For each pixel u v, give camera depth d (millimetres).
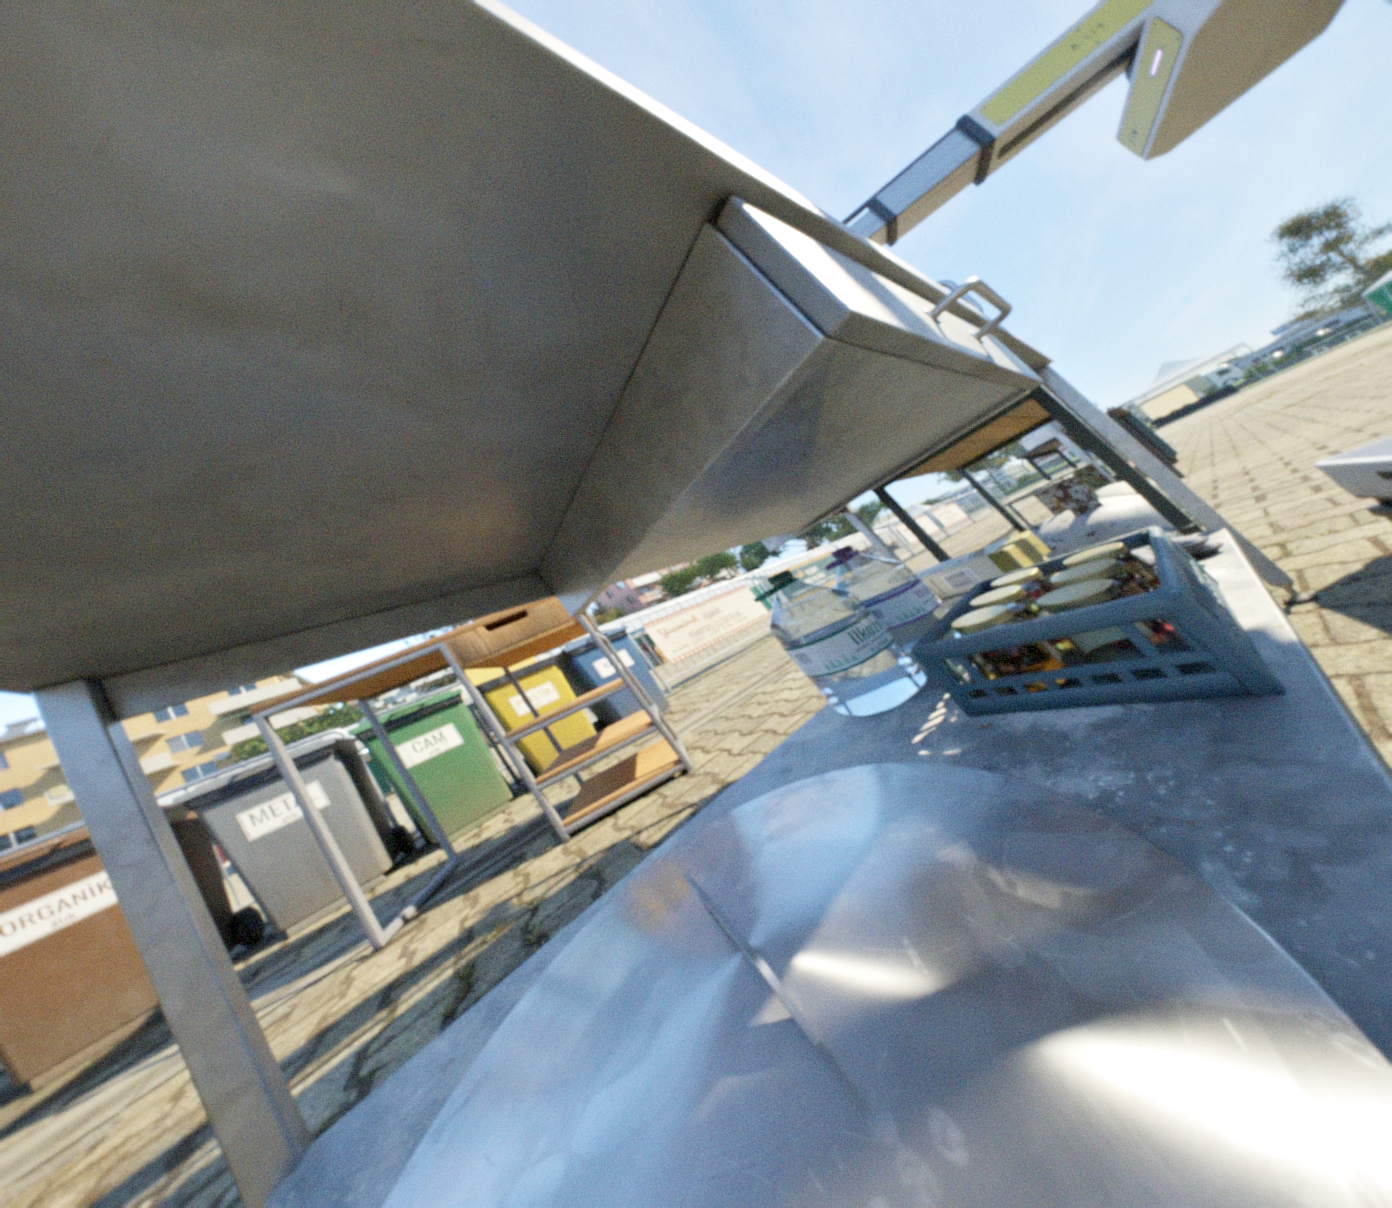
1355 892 186
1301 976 161
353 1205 256
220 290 164
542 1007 327
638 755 1737
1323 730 272
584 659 2739
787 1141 167
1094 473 1492
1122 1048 158
